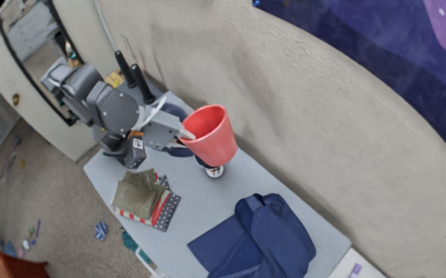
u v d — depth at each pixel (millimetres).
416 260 459
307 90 436
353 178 510
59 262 1350
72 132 1497
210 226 704
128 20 815
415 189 351
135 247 1392
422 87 225
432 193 310
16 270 796
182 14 540
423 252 412
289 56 405
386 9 193
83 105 345
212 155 478
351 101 366
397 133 322
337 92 379
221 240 677
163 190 737
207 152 470
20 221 1471
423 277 450
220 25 476
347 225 695
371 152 406
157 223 698
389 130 334
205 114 524
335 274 713
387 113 316
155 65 972
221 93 719
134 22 789
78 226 1495
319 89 409
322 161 568
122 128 328
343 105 388
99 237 1450
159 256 664
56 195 1600
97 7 936
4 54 651
